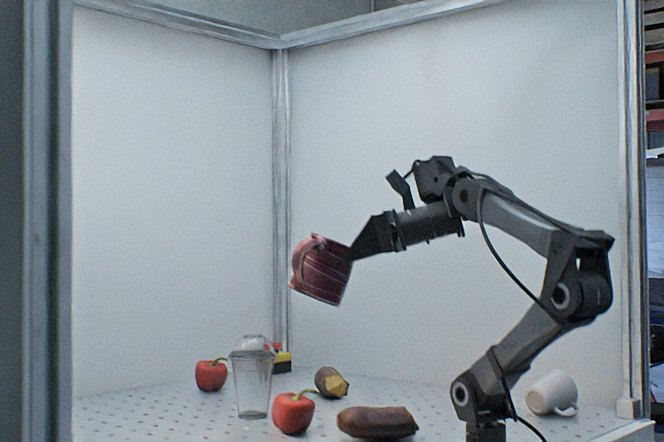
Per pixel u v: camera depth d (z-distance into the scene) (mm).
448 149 2038
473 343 1981
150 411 1751
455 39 2029
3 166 713
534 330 1193
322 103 2325
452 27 2035
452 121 2031
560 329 1148
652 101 9973
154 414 1720
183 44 2171
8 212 706
